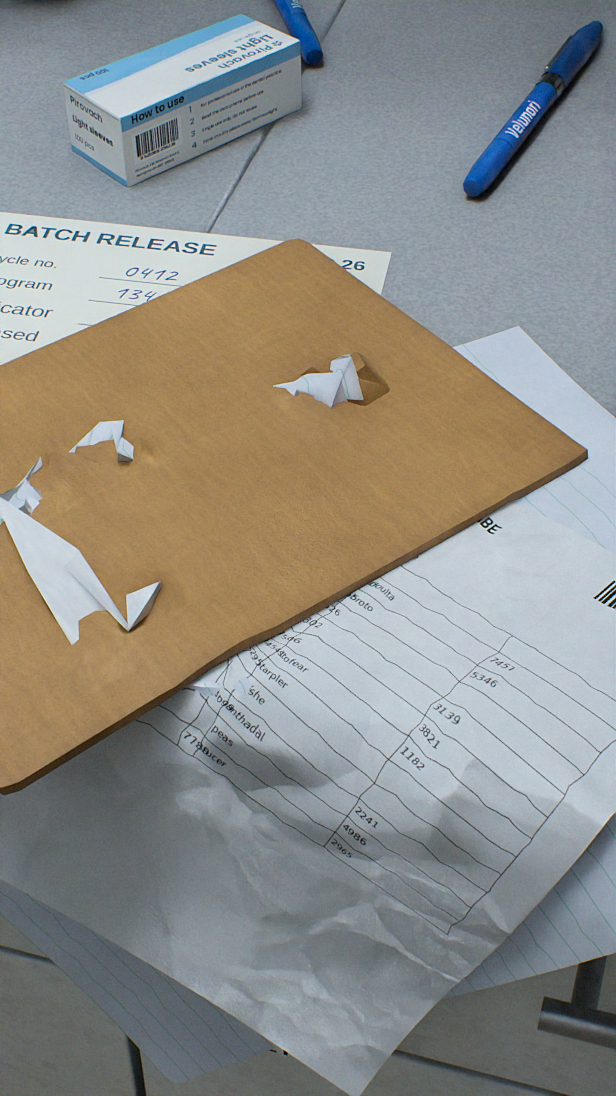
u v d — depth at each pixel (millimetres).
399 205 624
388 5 736
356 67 697
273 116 664
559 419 534
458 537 496
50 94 682
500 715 444
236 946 496
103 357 551
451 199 627
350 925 479
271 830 467
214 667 458
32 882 496
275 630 466
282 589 475
